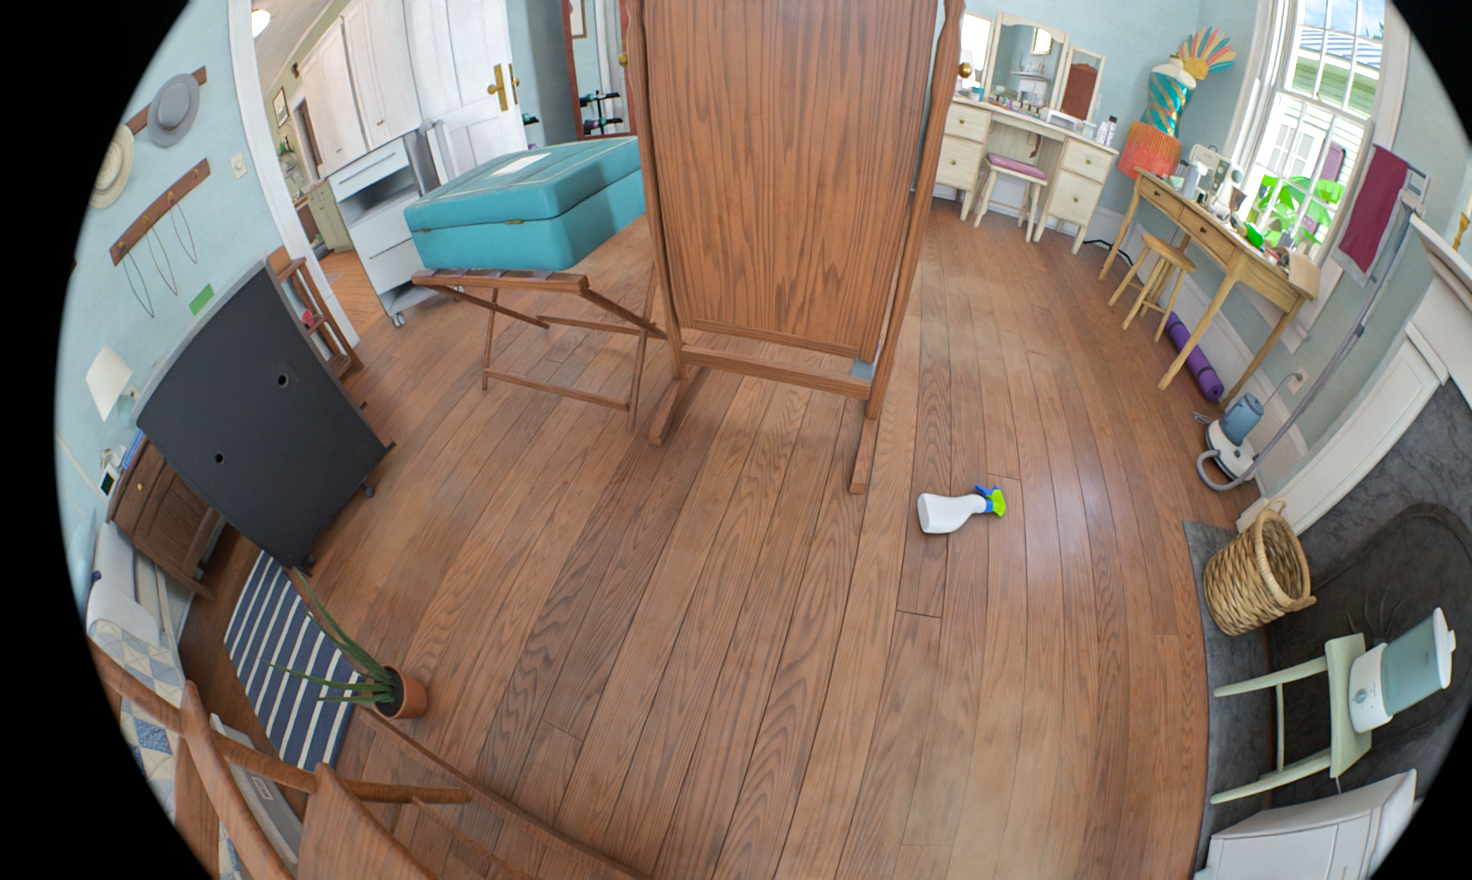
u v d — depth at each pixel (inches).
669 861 17.78
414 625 26.33
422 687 22.51
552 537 34.47
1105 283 76.68
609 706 25.45
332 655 20.96
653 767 22.73
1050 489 39.89
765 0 16.69
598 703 25.54
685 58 20.38
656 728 24.79
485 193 23.48
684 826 19.88
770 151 24.81
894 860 18.28
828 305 33.36
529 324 56.17
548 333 54.53
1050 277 73.95
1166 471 41.63
